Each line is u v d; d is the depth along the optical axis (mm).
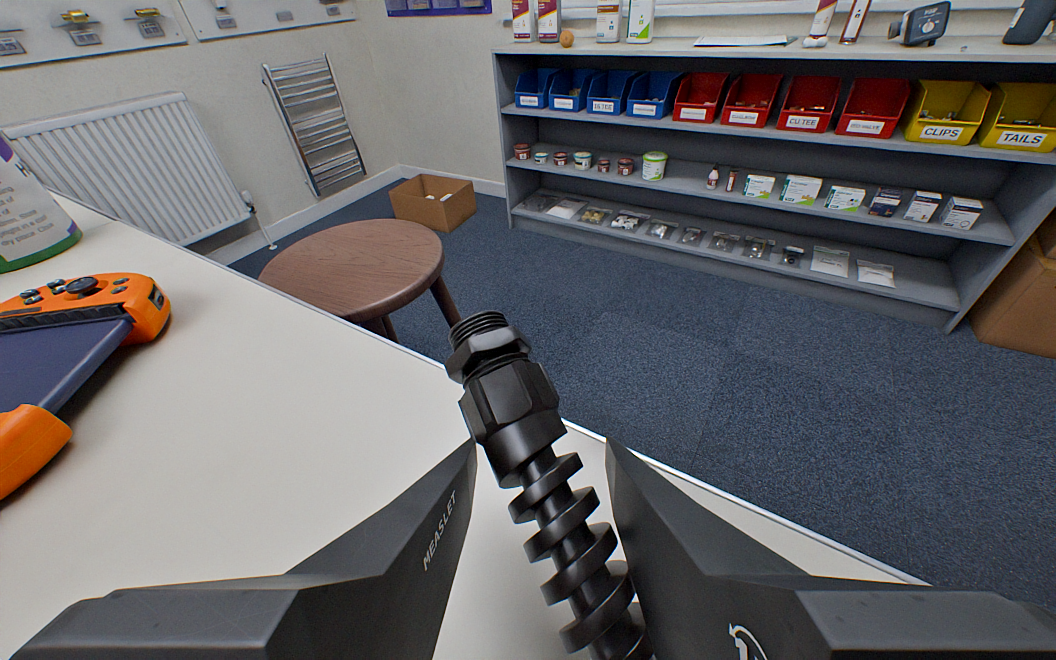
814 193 1490
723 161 1870
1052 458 1123
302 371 228
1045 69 1253
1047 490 1059
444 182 2513
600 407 1346
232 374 230
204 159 1901
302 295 657
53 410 197
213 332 260
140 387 226
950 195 1514
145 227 1791
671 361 1483
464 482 103
